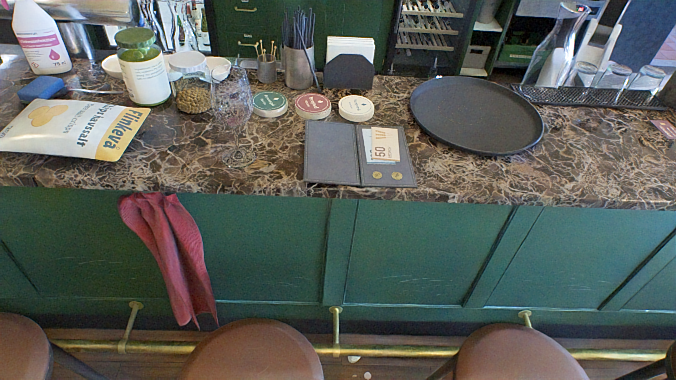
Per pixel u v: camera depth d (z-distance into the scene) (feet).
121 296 5.498
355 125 3.528
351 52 3.713
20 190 4.122
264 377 3.336
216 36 10.731
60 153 2.879
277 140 3.334
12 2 3.701
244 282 5.310
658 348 6.459
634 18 10.427
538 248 4.901
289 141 3.335
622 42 10.863
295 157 3.202
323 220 4.500
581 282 5.421
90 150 2.882
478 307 5.782
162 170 3.001
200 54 3.358
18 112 3.359
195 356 3.437
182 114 3.491
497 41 11.002
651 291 5.599
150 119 3.413
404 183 3.061
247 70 4.069
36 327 3.548
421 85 3.961
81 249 4.791
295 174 3.068
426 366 6.008
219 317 5.899
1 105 3.408
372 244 4.803
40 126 2.935
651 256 5.011
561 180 3.227
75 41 3.967
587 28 9.943
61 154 2.880
